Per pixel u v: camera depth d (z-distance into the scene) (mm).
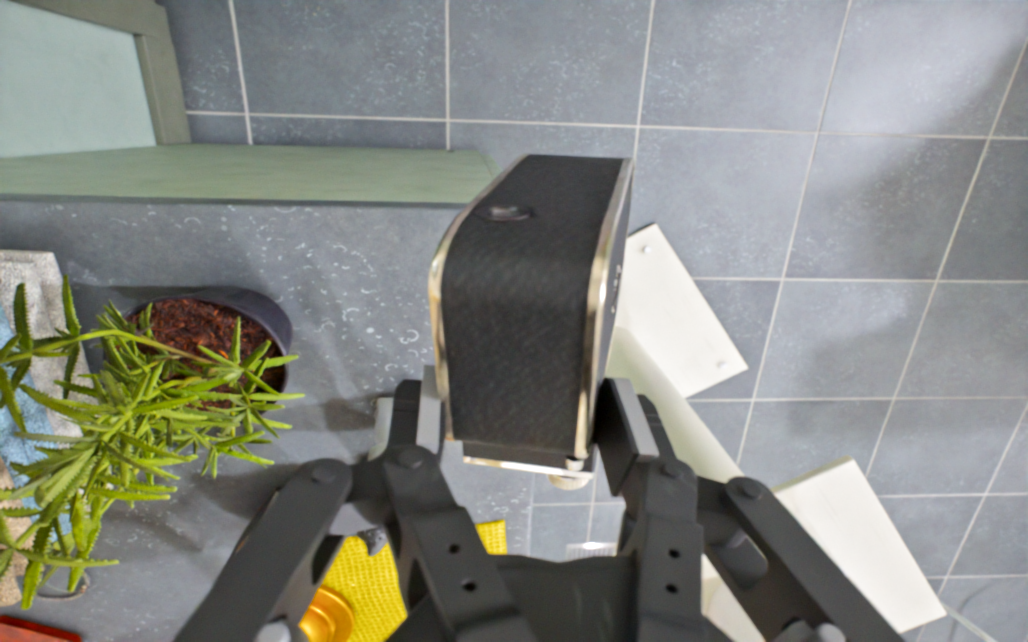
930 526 1919
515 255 140
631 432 163
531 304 139
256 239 464
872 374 1651
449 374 157
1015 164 1426
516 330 144
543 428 161
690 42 1257
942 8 1268
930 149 1394
